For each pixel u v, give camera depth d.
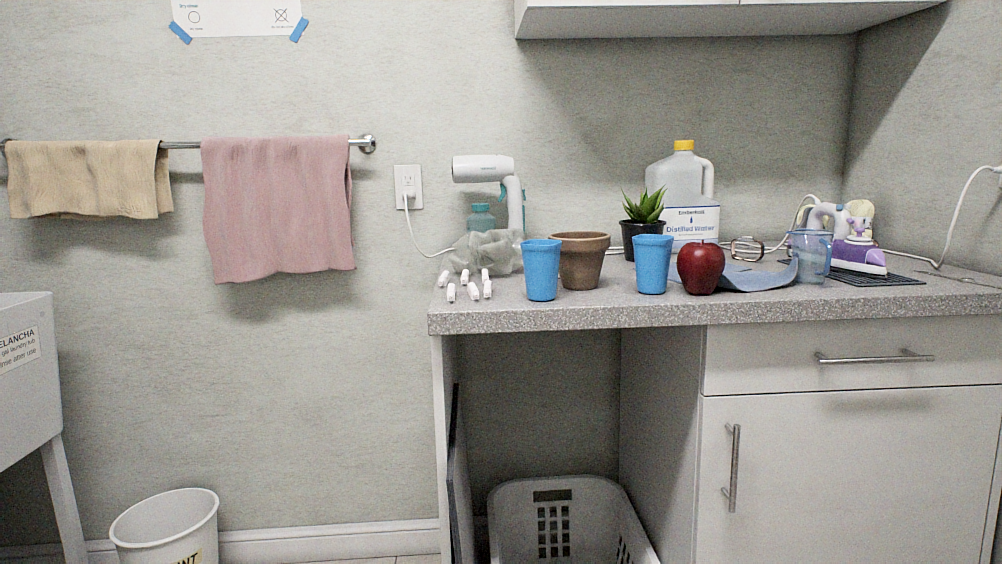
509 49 1.429
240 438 1.593
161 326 1.516
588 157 1.495
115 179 1.355
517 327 0.929
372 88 1.427
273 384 1.568
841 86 1.499
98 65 1.379
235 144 1.356
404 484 1.653
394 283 1.531
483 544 1.693
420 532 1.673
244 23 1.379
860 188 1.479
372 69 1.418
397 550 1.680
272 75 1.407
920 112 1.278
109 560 1.628
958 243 1.190
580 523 1.610
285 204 1.383
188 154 1.432
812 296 0.964
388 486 1.651
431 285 1.539
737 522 1.076
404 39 1.409
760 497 1.068
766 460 1.053
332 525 1.660
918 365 1.032
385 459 1.634
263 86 1.411
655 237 1.025
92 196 1.372
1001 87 1.086
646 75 1.462
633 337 1.461
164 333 1.520
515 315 0.925
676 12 1.194
